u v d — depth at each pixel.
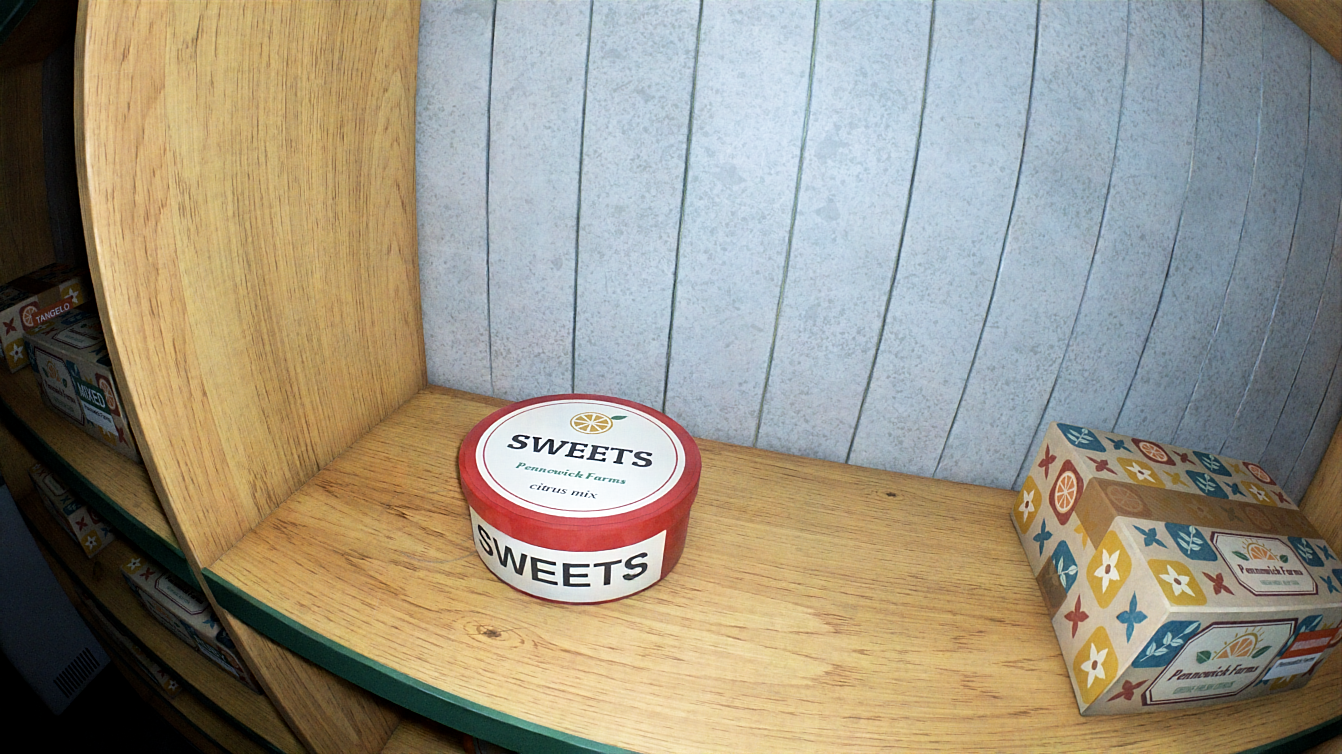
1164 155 0.316
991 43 0.332
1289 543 0.223
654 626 0.328
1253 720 0.183
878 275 0.436
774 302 0.468
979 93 0.352
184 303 0.271
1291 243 0.287
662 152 0.437
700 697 0.281
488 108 0.454
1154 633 0.204
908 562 0.388
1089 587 0.285
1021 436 0.457
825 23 0.362
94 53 0.155
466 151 0.474
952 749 0.240
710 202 0.445
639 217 0.465
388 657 0.279
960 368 0.448
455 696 0.262
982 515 0.442
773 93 0.396
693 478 0.357
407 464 0.455
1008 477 0.477
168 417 0.268
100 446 0.393
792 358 0.484
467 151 0.473
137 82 0.191
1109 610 0.254
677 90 0.412
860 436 0.499
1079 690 0.254
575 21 0.404
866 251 0.430
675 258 0.473
